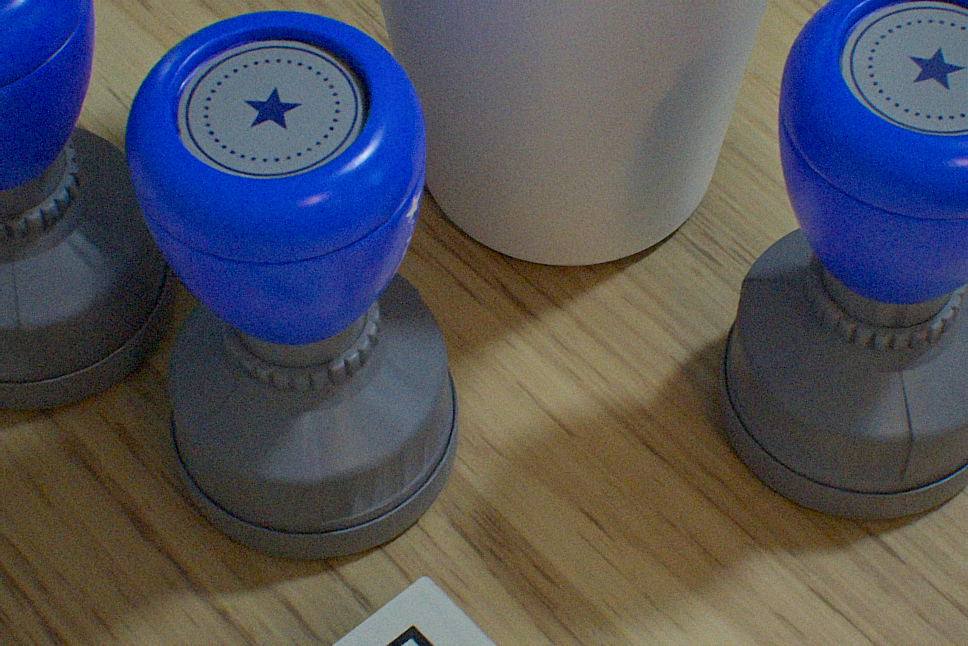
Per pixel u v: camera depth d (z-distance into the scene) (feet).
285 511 1.221
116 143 1.451
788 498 1.283
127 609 1.249
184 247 1.055
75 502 1.290
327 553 1.255
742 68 1.292
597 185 1.296
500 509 1.287
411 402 1.221
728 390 1.296
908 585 1.257
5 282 1.262
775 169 1.437
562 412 1.326
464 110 1.258
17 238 1.251
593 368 1.345
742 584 1.257
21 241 1.258
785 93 1.088
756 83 1.480
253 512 1.232
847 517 1.275
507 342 1.357
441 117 1.286
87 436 1.317
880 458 1.227
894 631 1.240
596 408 1.328
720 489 1.294
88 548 1.272
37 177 1.234
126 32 1.509
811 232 1.126
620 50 1.177
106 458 1.308
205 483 1.242
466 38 1.190
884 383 1.217
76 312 1.265
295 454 1.199
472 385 1.338
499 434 1.317
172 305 1.361
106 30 1.510
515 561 1.267
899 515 1.273
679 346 1.354
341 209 1.034
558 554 1.269
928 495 1.262
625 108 1.228
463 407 1.329
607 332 1.361
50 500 1.291
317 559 1.268
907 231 1.069
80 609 1.249
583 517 1.284
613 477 1.299
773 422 1.247
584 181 1.291
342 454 1.202
